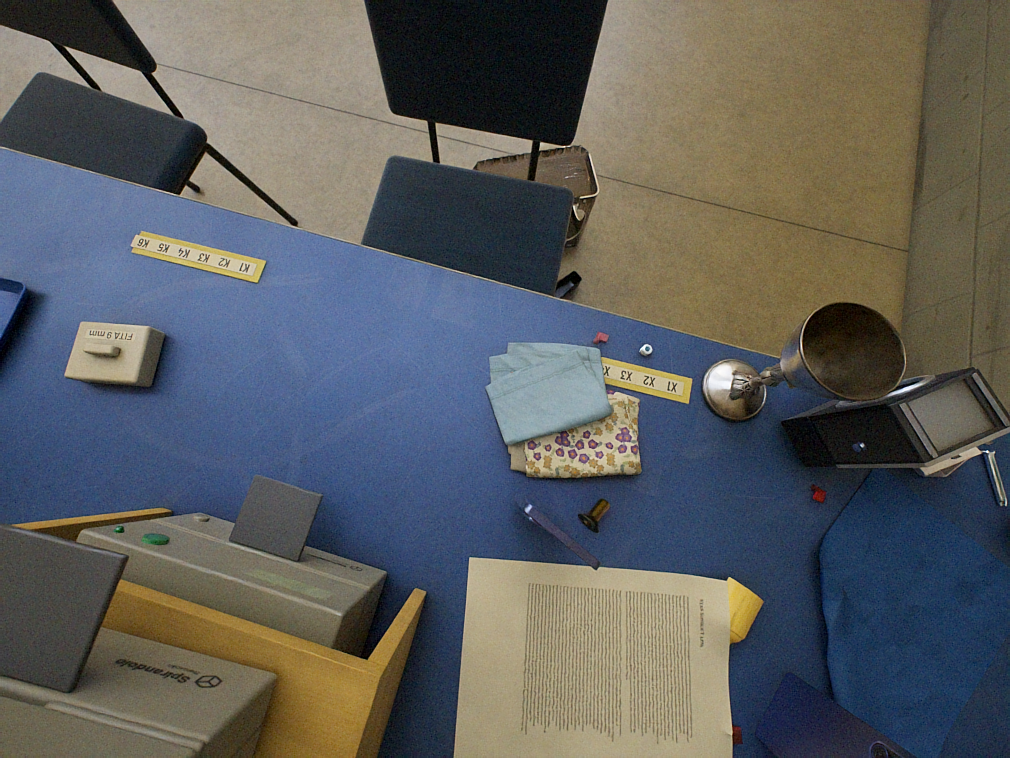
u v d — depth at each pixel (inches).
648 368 20.88
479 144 57.97
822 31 62.19
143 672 9.61
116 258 22.25
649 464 19.91
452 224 34.63
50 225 22.67
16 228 22.63
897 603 18.58
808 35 62.04
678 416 20.41
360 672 11.02
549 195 35.23
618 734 17.48
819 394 14.19
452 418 20.39
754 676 17.97
